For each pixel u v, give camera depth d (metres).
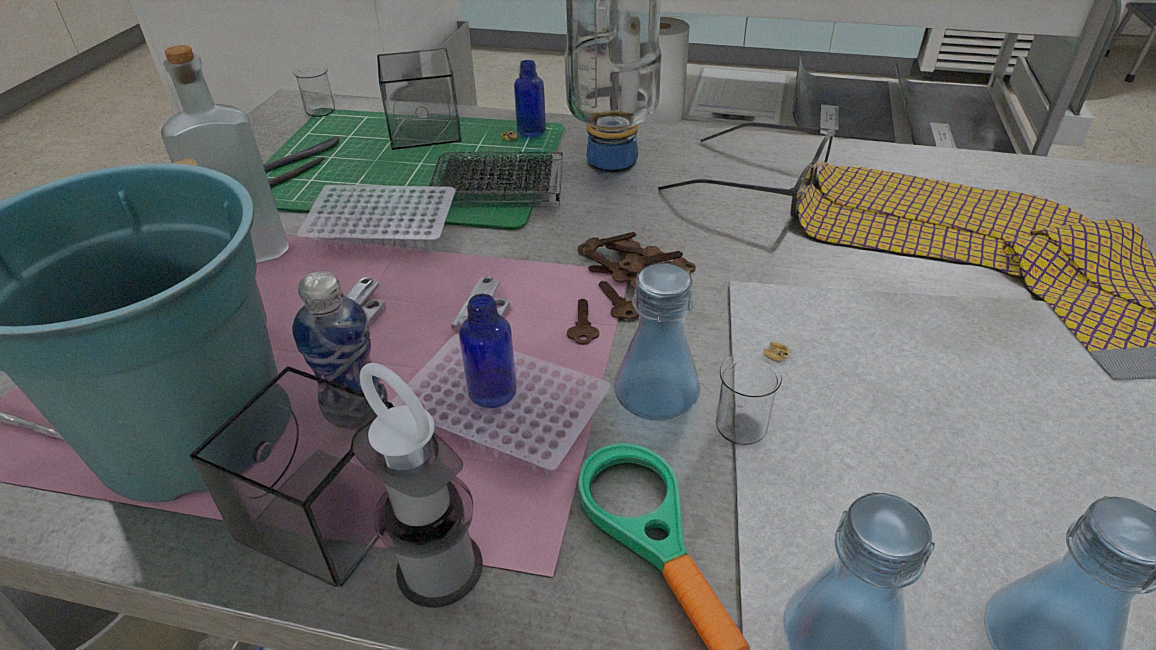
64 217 0.466
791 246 0.678
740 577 0.425
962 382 0.537
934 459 0.485
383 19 1.654
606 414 0.525
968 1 1.407
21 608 1.164
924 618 0.403
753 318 0.595
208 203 0.478
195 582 0.430
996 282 0.633
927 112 1.789
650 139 0.840
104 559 0.443
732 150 0.818
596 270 0.646
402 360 0.569
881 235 0.683
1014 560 0.429
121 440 0.424
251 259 0.440
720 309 0.611
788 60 3.280
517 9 3.336
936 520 0.450
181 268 0.509
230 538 0.453
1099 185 0.751
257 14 1.715
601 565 0.435
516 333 0.591
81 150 2.797
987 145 1.659
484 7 3.364
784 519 0.452
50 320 0.470
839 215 0.709
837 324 0.588
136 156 2.755
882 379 0.541
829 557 0.432
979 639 0.394
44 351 0.367
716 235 0.693
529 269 0.655
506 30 3.481
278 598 0.422
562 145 0.832
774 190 0.682
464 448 0.502
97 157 2.753
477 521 0.458
